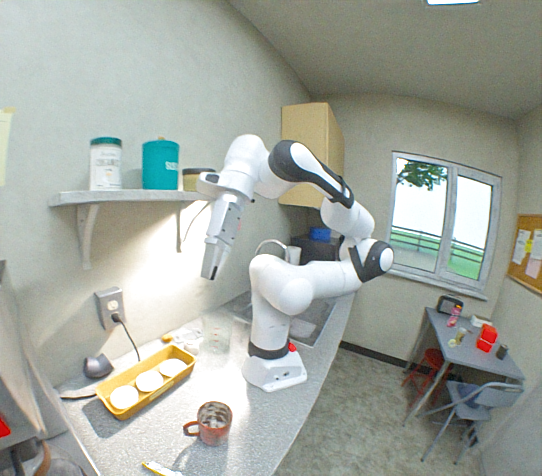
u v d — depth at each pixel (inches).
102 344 25.05
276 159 15.23
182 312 36.16
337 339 32.23
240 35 28.79
